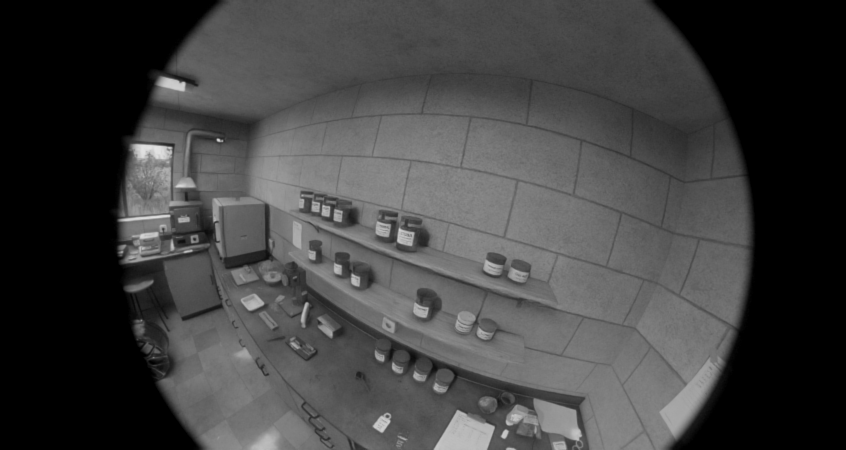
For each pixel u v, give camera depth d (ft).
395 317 2.570
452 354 3.075
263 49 1.484
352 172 3.334
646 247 1.740
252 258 4.526
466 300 2.850
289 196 4.298
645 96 1.195
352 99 3.171
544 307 2.427
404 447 1.556
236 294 3.089
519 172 2.351
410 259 2.333
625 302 1.923
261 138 4.993
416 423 1.965
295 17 1.083
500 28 1.282
